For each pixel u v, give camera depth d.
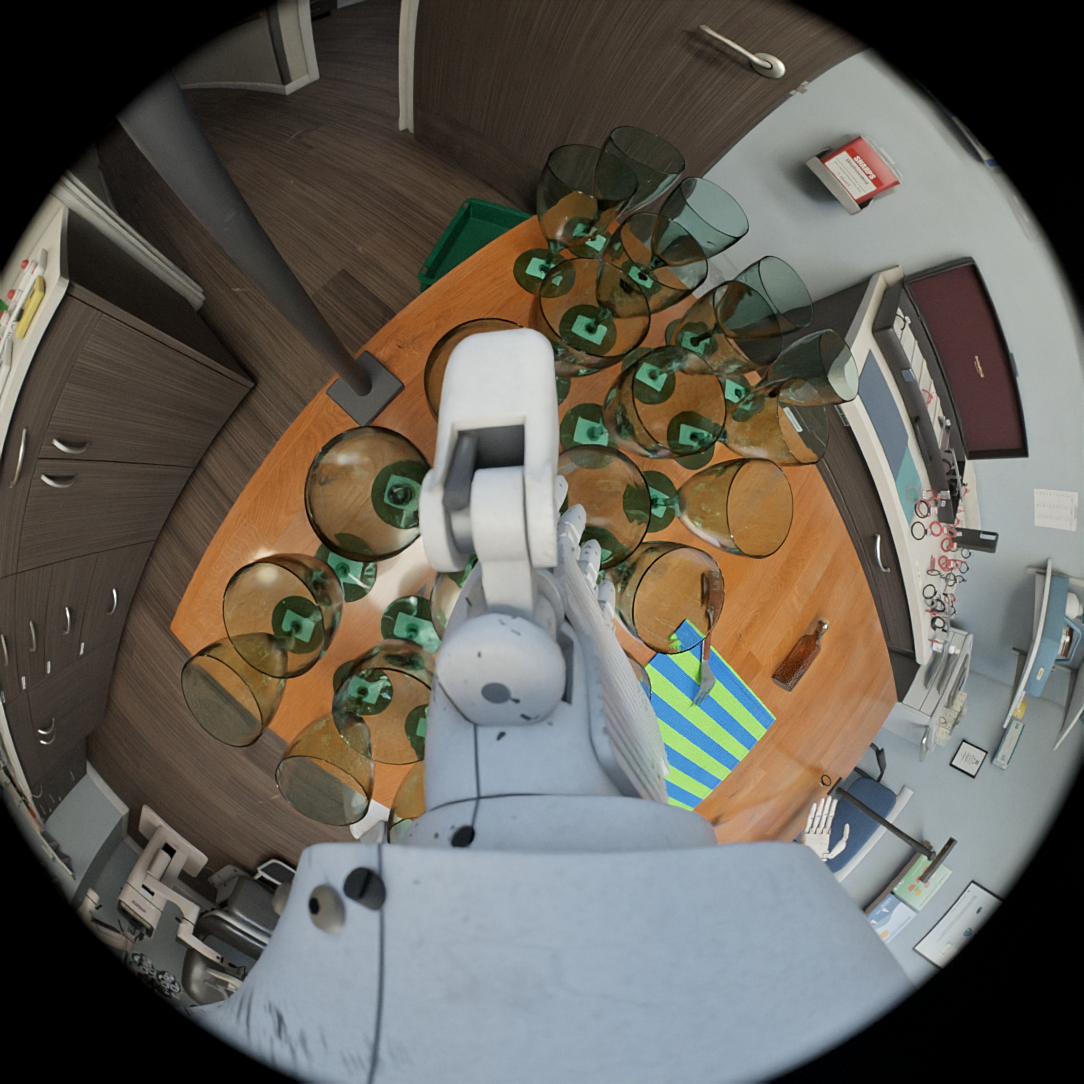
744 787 0.530
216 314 0.835
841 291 0.574
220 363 0.640
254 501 0.331
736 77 0.197
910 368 0.384
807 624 0.506
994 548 0.398
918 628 0.558
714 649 0.460
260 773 1.026
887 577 0.615
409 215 0.942
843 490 0.592
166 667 0.908
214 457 0.909
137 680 0.866
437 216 0.963
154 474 0.634
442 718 0.055
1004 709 0.482
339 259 0.918
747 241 0.685
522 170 0.815
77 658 0.483
